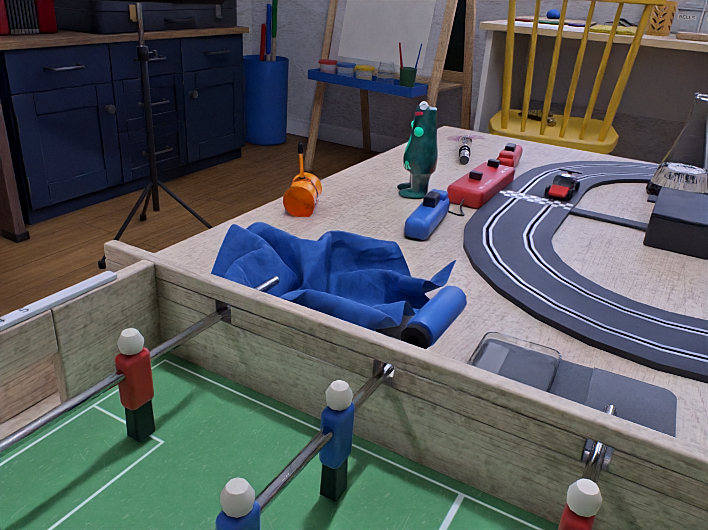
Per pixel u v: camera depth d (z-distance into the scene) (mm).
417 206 953
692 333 631
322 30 3247
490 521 367
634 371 575
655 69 2496
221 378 478
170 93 2526
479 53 2878
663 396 535
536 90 2758
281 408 450
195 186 2629
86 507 359
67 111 2137
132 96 2363
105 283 436
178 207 2392
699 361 583
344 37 2698
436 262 769
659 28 2170
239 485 269
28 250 1969
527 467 365
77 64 2112
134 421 394
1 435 441
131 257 485
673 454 315
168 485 377
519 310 669
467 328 628
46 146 2103
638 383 551
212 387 467
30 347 394
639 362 587
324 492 366
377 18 2594
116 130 2331
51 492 367
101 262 1879
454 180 1088
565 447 346
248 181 2733
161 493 371
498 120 2049
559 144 1857
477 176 993
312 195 864
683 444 318
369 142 3247
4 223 2015
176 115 2579
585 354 597
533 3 2685
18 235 2008
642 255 830
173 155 2635
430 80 2490
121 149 2376
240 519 271
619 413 509
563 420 341
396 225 875
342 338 403
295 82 3446
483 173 1033
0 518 348
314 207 921
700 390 554
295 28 3324
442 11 2428
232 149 2954
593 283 724
